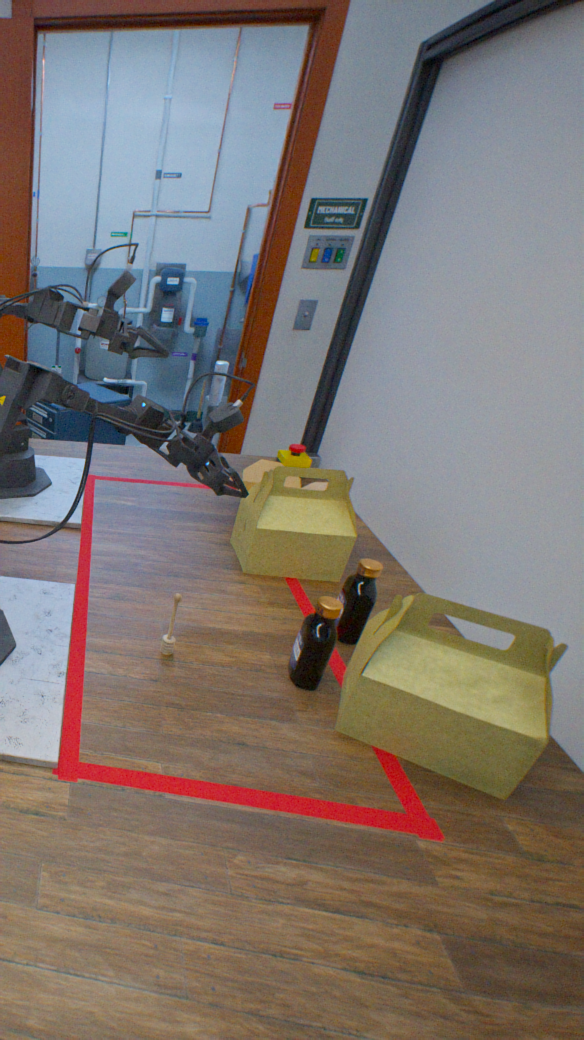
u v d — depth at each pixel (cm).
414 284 113.3
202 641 87.7
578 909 53.3
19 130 198.2
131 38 358.4
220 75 360.4
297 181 196.3
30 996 46.9
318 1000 46.9
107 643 87.1
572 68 77.5
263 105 364.5
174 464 96.7
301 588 101.0
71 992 47.1
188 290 425.8
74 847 58.2
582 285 73.7
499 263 89.6
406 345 114.1
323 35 176.7
